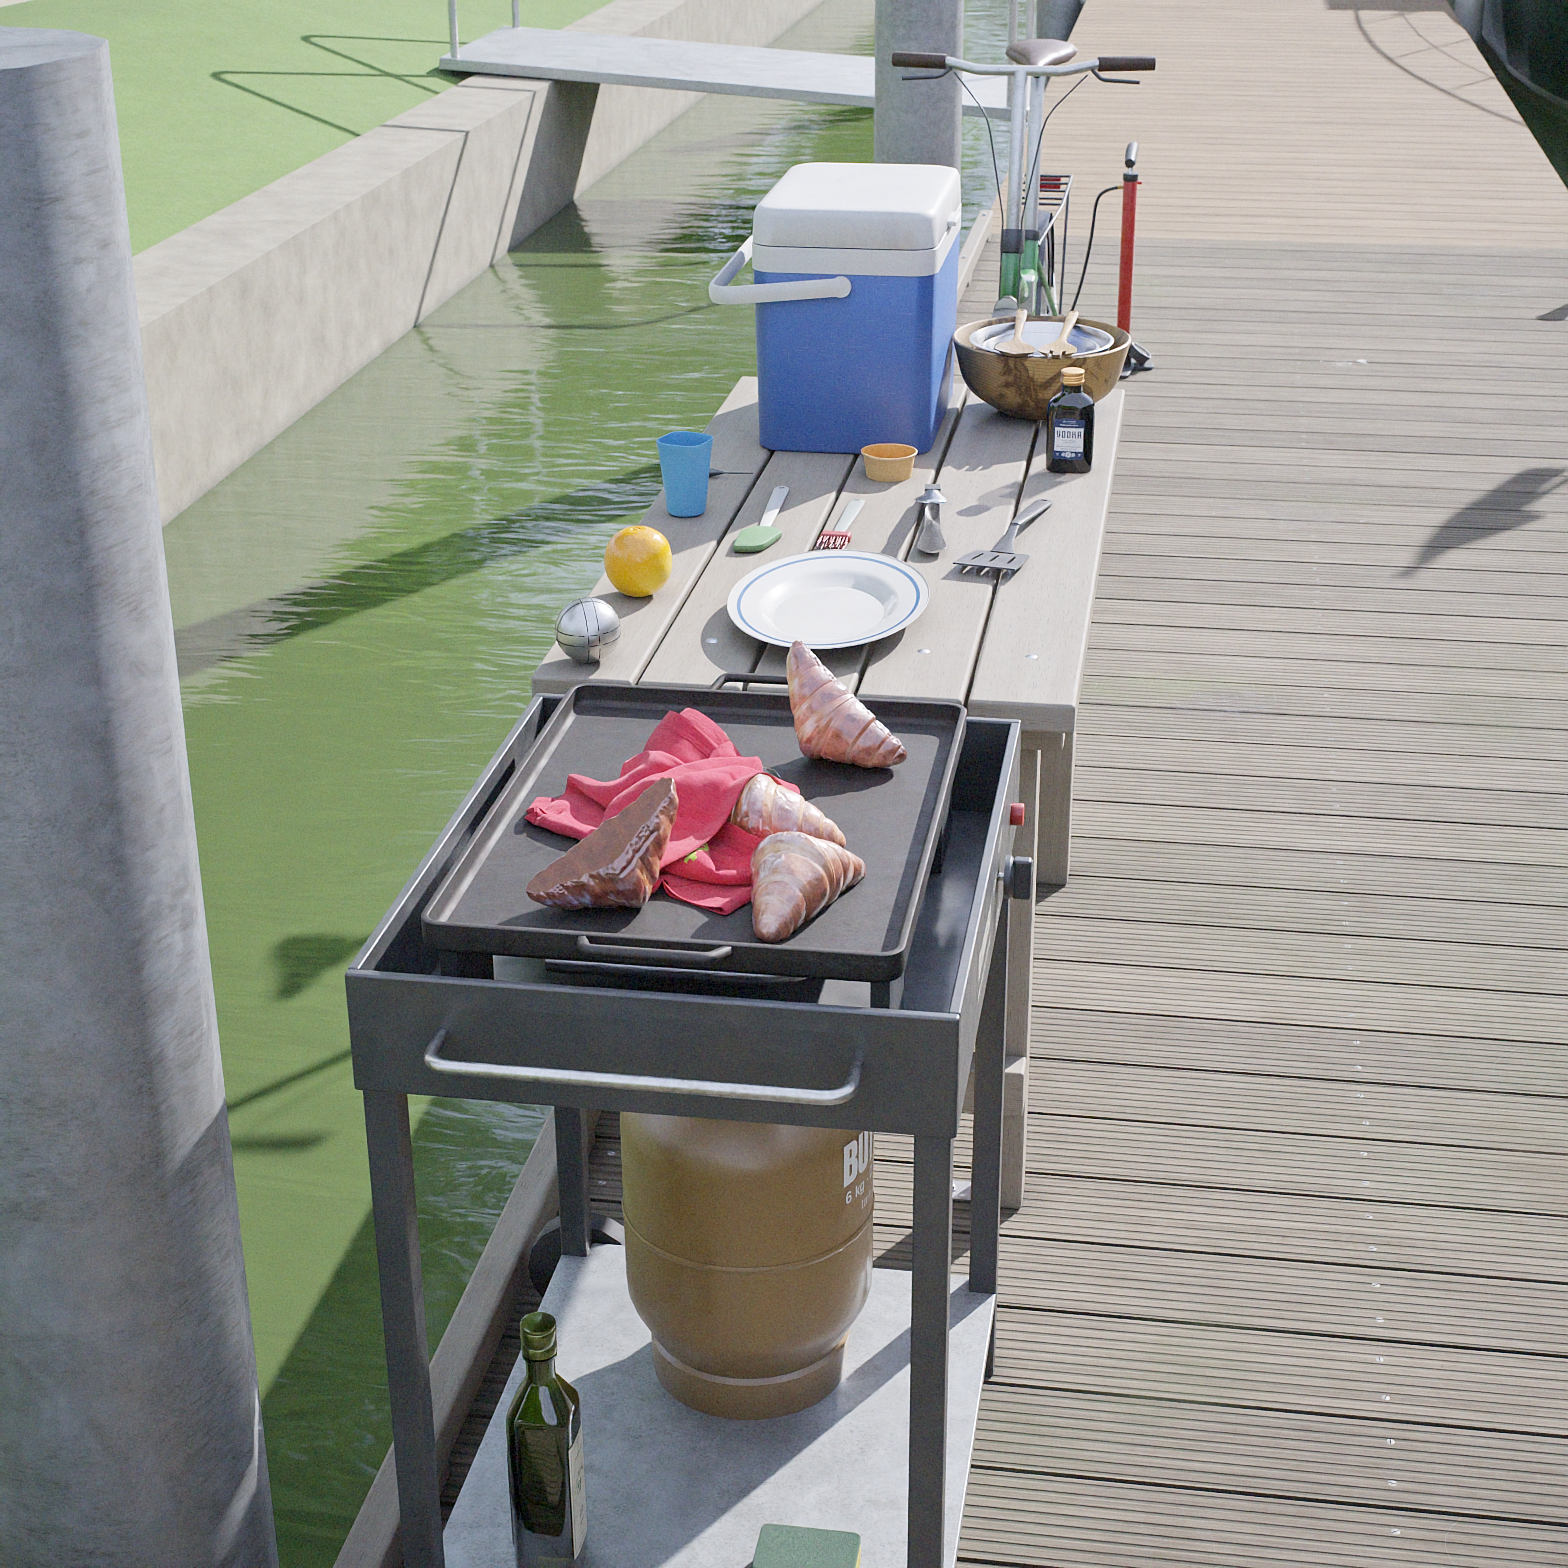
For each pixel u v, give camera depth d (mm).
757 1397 2545
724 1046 2001
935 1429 2124
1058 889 3919
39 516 1823
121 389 1861
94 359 1827
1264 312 7423
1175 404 6499
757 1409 2552
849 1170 2467
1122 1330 2876
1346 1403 2751
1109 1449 2683
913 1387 2110
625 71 10989
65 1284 2061
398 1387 2202
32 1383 2097
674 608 2944
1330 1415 2737
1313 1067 3413
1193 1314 2903
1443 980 3636
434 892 2239
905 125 7877
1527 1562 2516
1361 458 6043
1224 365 6860
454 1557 2374
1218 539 5488
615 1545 2388
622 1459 2503
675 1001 1992
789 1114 2016
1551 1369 2802
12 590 1829
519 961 2263
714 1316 2482
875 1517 2421
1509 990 3607
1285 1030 3507
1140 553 5405
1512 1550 2532
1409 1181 3154
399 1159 2104
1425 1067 3411
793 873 2069
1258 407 6467
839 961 1999
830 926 2083
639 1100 2035
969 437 3584
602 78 10952
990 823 2288
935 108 7852
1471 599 5122
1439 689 4672
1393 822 4136
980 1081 2650
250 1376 2273
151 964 2009
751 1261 2450
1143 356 6799
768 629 2811
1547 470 5942
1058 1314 2905
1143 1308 2914
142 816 1967
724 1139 2415
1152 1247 3029
